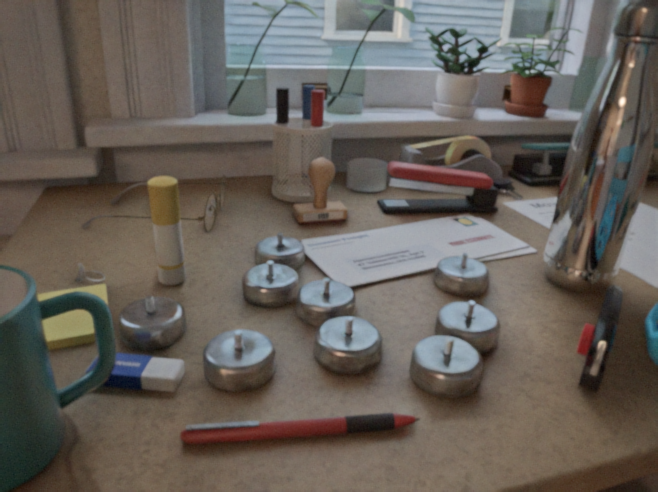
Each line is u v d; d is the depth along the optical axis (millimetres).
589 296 470
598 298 467
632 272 517
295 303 440
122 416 309
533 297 465
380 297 455
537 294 470
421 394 340
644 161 415
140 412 313
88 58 671
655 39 384
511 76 842
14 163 638
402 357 376
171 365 339
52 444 270
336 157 813
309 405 326
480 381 354
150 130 668
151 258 507
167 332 371
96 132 650
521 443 302
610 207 429
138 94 692
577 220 446
